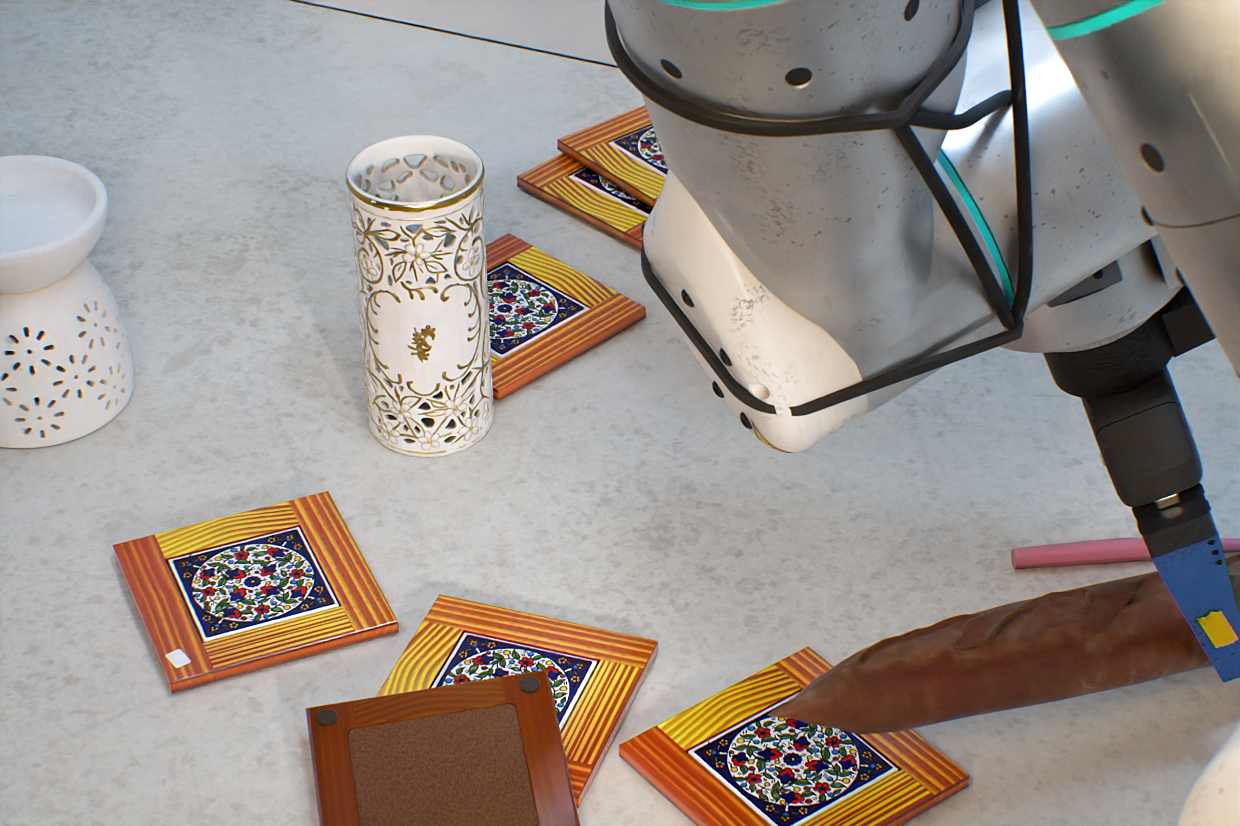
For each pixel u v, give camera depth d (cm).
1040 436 143.7
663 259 94.9
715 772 122.6
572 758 123.4
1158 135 65.5
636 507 139.4
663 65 83.9
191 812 122.3
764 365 92.8
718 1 79.7
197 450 143.7
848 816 120.2
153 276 157.0
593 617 132.6
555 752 122.4
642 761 123.2
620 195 161.6
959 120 86.8
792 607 133.0
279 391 147.8
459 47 178.0
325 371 149.3
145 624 131.3
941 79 85.5
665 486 140.7
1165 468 111.7
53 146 168.7
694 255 91.7
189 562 134.9
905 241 90.7
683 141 87.1
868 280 90.8
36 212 144.5
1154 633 119.5
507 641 130.1
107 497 140.6
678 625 132.0
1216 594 115.4
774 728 124.8
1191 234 66.6
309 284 156.1
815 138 84.7
